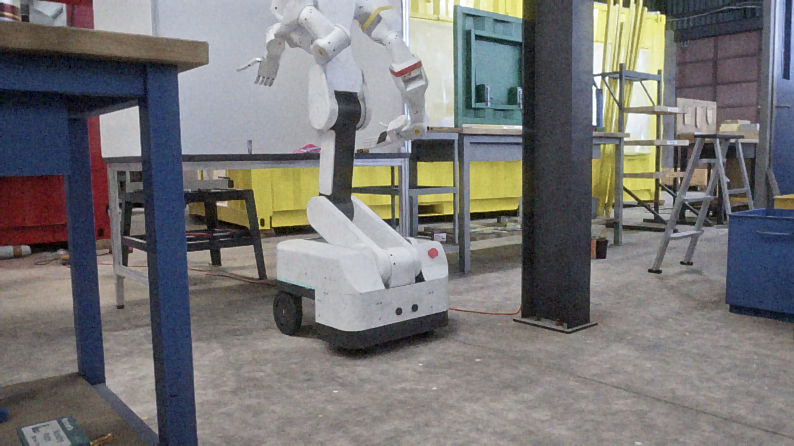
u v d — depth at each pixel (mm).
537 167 2705
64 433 1036
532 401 1835
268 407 1821
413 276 2392
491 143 4067
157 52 929
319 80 2479
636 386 1938
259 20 3493
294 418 1740
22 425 1177
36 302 3261
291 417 1747
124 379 2072
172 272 998
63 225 5177
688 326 2610
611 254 4585
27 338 2577
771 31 3851
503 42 4126
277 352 2349
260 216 5836
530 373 2075
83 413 1233
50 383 1406
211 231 3902
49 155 918
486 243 5294
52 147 919
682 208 6732
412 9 6577
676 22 16151
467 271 3936
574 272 2556
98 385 1462
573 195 2514
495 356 2261
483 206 7322
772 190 3924
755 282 2711
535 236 2743
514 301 3128
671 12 16237
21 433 1036
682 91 16254
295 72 3662
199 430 1668
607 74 6198
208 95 3337
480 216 7791
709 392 1874
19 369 2182
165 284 992
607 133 4778
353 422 1708
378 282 2280
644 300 3099
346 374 2095
